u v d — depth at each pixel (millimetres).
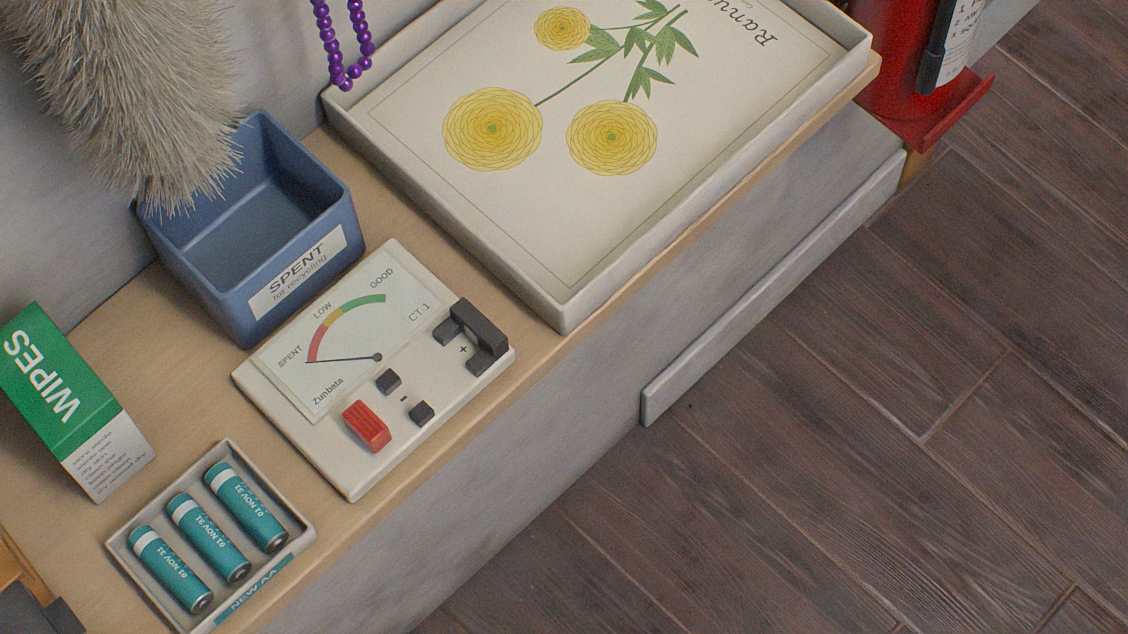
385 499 746
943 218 1825
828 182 1646
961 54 1226
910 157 1776
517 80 844
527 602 1629
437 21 851
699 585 1632
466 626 1618
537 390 1401
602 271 764
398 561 1435
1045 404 1713
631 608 1623
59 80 555
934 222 1823
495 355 757
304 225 812
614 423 1651
